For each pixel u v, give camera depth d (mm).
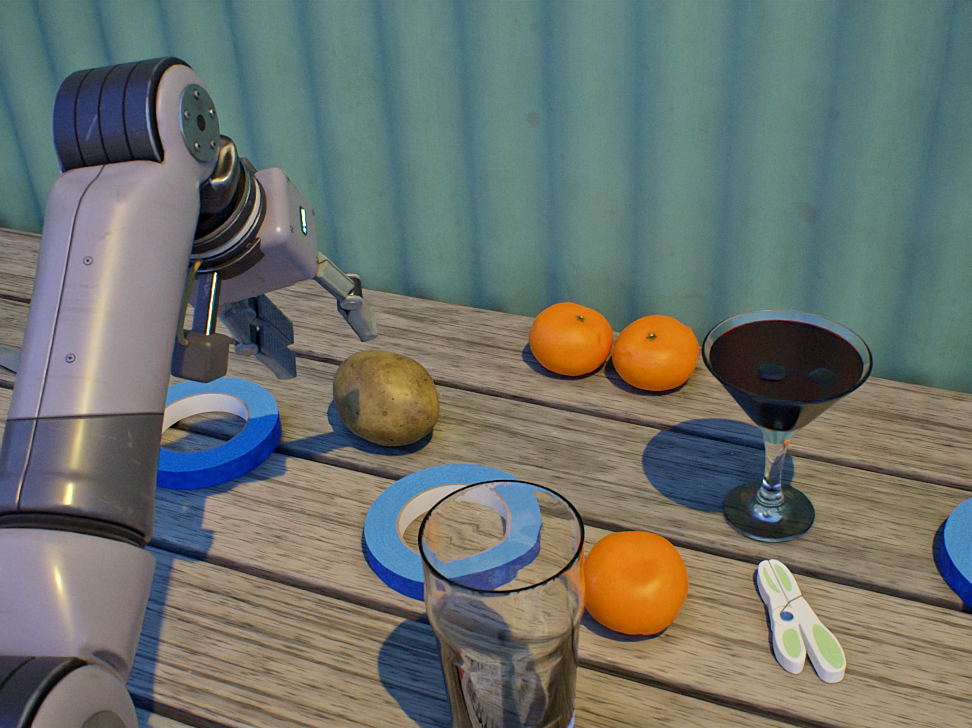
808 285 962
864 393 935
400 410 867
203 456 884
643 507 837
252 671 729
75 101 553
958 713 672
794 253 957
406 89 998
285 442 924
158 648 749
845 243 918
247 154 1123
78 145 553
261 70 1048
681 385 958
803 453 883
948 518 783
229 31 1049
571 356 951
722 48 883
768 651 720
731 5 860
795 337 770
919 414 908
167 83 550
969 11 789
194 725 714
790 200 930
